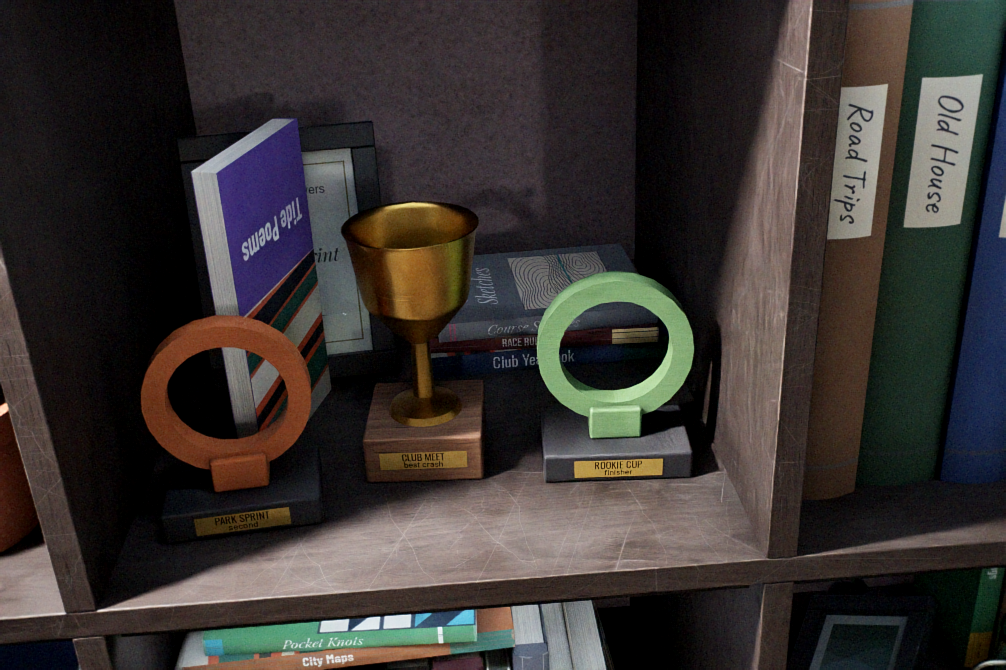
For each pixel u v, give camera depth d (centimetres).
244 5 82.4
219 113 85.9
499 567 55.5
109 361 58.1
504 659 69.2
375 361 74.0
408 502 61.0
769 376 52.4
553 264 81.1
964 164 52.7
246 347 56.4
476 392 65.9
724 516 58.6
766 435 53.6
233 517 58.2
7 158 46.4
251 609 54.3
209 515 57.9
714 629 68.4
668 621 84.6
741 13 53.1
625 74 86.8
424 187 89.7
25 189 48.1
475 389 66.3
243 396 61.7
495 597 55.0
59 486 50.4
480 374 74.3
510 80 86.4
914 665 85.0
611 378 73.1
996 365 57.2
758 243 52.8
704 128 62.2
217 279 58.6
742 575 55.6
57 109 52.8
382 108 86.6
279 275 64.0
